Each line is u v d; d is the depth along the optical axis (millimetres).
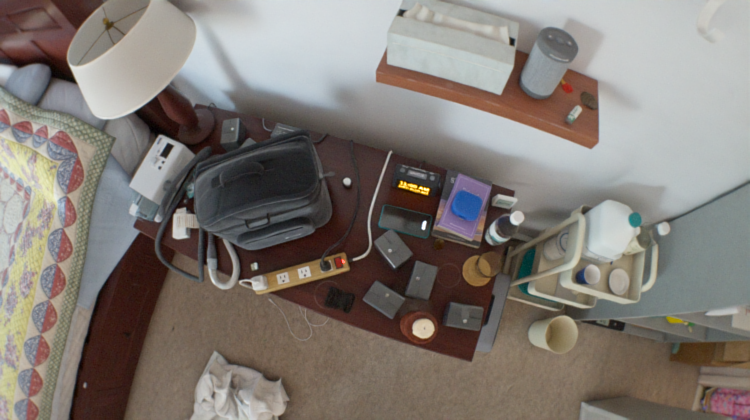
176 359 1540
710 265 665
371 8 665
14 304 851
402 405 1452
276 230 862
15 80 967
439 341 890
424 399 1457
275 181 752
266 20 790
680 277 791
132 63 625
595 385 1406
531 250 1464
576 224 971
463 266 950
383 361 1528
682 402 1286
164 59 685
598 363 1445
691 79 464
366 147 1091
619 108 646
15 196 1017
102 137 1069
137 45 612
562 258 1266
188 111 1009
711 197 728
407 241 986
